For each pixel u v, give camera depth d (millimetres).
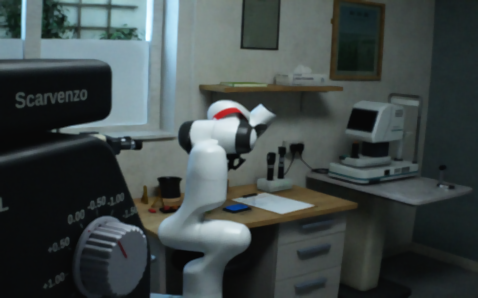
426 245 3770
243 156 2892
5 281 259
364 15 3182
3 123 260
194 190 1551
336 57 3117
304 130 3092
